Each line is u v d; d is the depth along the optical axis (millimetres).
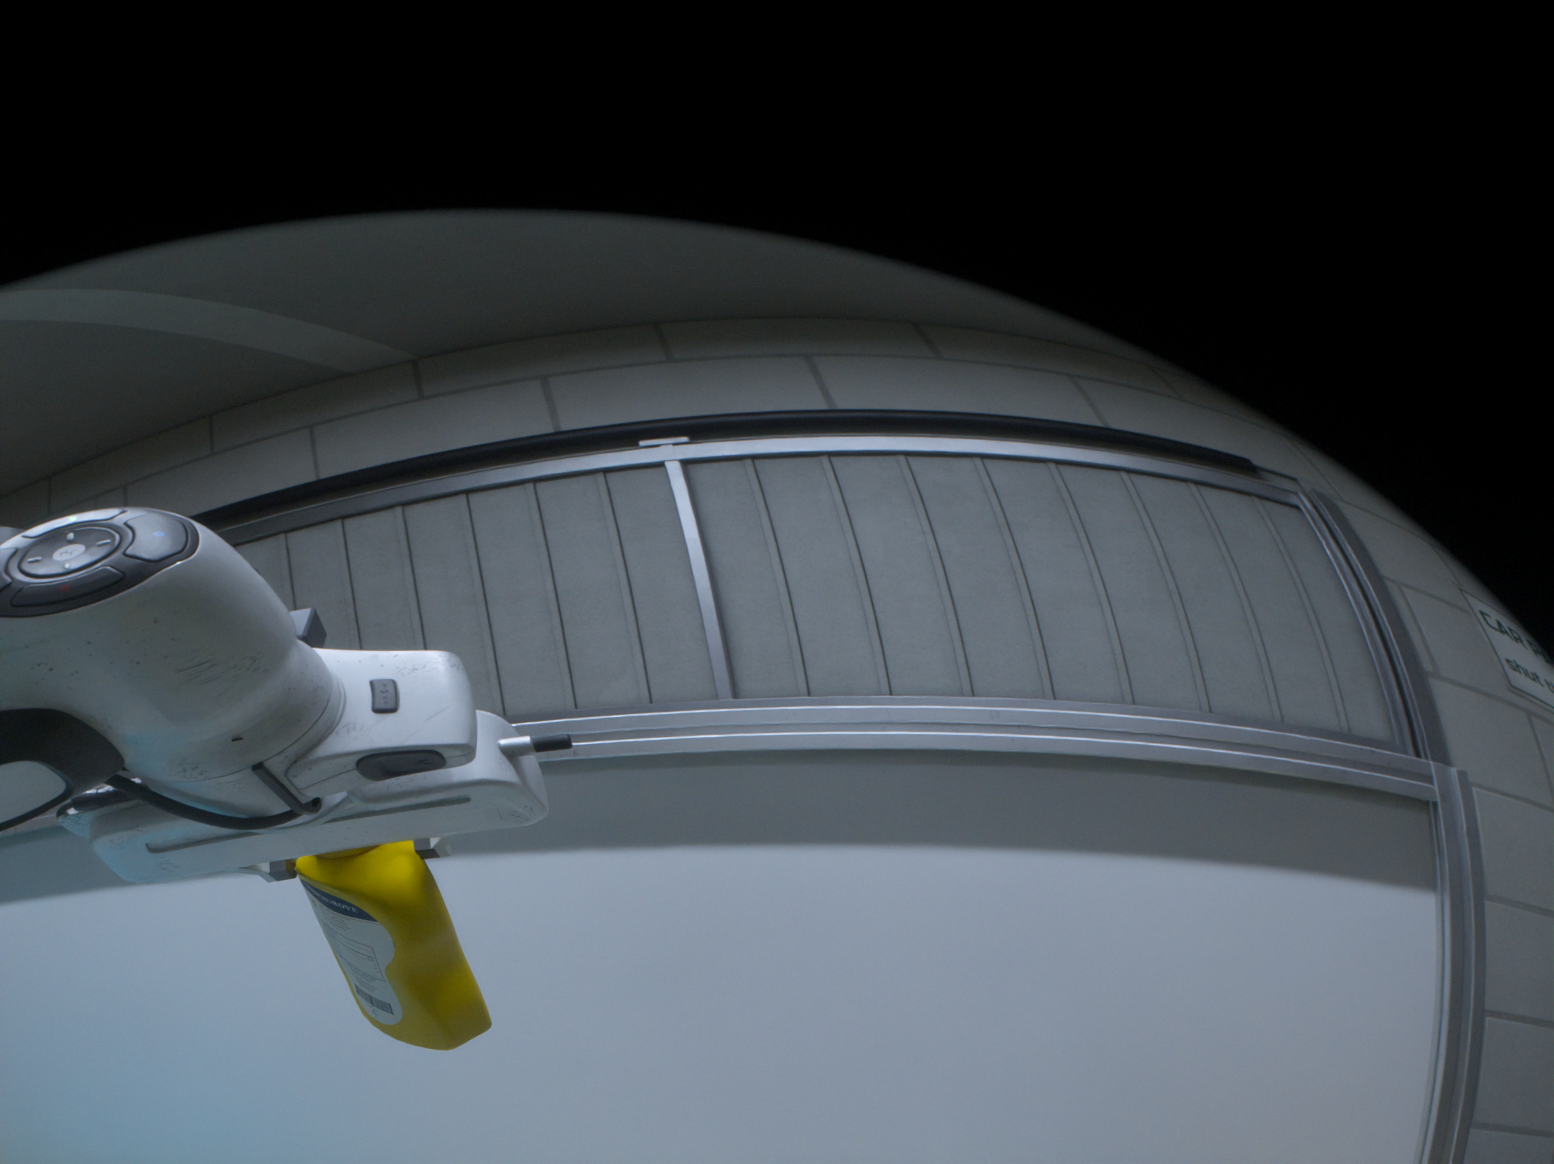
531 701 1697
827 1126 927
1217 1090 763
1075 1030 797
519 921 952
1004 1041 827
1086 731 652
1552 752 820
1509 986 1122
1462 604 734
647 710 1602
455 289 921
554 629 1605
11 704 307
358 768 407
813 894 837
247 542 1724
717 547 1420
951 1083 863
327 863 564
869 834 794
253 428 1525
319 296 902
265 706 356
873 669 1438
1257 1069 740
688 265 753
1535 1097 1164
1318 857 635
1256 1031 727
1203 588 1099
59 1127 1323
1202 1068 762
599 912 919
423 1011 634
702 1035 935
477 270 819
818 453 1234
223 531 1716
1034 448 1048
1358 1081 699
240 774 387
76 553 265
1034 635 1287
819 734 733
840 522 1310
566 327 1152
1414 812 568
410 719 399
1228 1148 779
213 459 1597
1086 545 1149
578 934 937
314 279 805
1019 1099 844
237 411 1509
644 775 843
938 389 1025
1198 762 617
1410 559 745
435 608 1668
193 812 411
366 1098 1109
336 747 394
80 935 1164
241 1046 1143
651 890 891
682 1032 941
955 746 695
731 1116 960
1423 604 819
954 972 819
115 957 1158
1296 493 824
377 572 1668
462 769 449
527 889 935
